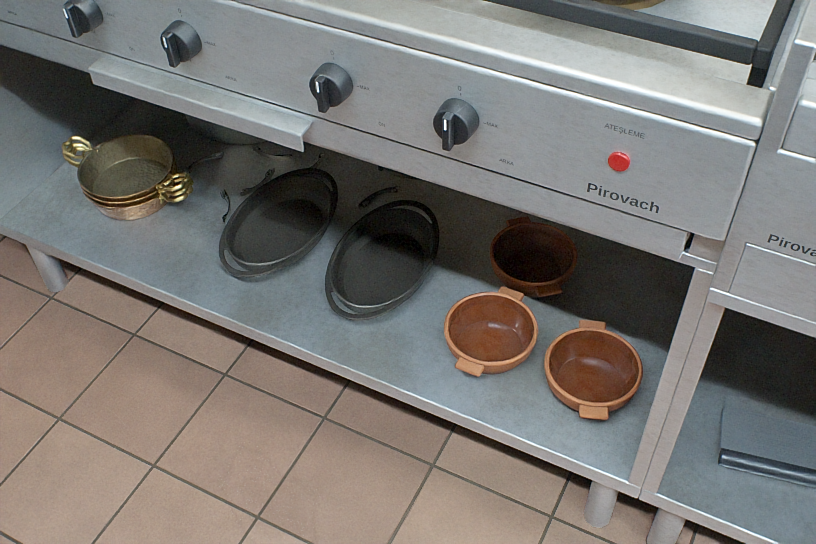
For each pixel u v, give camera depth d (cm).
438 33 81.8
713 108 73.4
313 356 137.1
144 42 101.5
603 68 77.4
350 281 145.9
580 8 79.4
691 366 98.6
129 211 155.0
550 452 124.2
